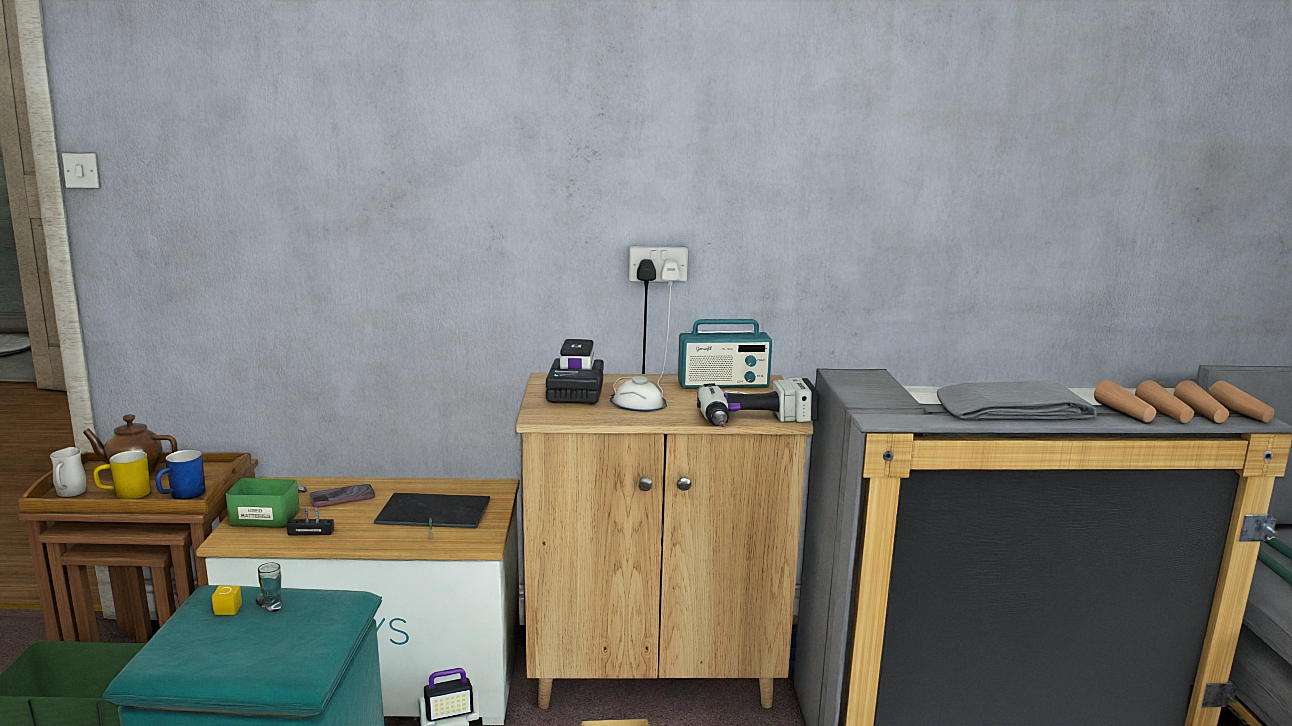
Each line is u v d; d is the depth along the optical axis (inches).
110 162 90.55
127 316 94.75
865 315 96.93
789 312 96.62
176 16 87.11
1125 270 96.40
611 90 90.18
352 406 98.03
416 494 92.36
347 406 98.01
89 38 87.36
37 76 87.50
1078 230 95.13
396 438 99.12
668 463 81.59
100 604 106.15
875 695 77.46
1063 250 95.65
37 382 180.65
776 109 91.09
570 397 85.00
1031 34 89.77
